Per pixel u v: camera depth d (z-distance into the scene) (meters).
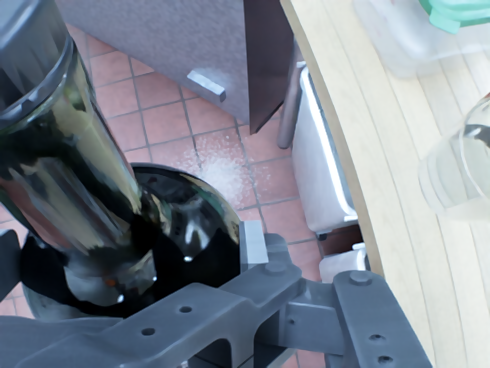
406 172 0.484
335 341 0.091
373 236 0.489
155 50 1.218
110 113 1.488
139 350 0.062
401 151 0.487
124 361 0.056
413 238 0.476
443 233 0.473
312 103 0.716
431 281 0.469
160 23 0.984
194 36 0.944
